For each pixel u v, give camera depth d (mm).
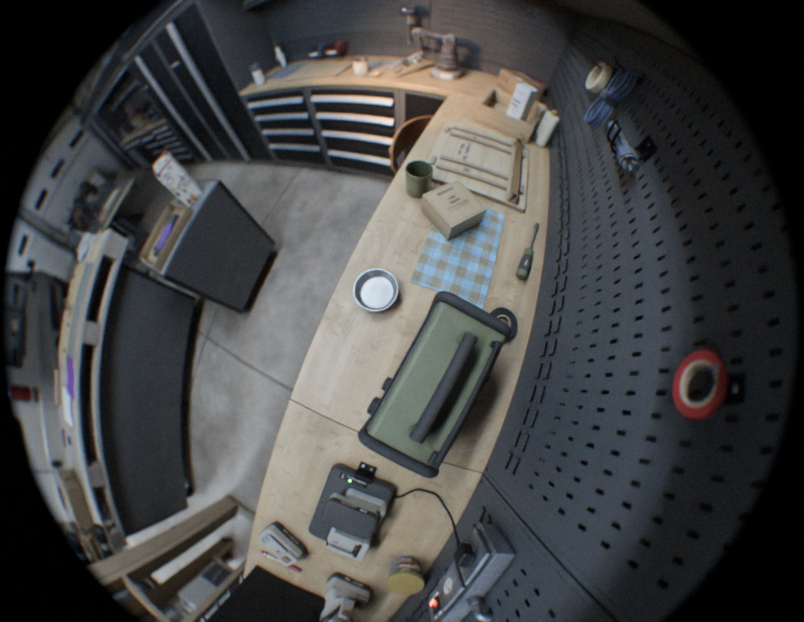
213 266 1069
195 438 1359
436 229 650
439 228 636
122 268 727
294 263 1667
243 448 1365
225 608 178
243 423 1408
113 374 676
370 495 470
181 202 849
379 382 563
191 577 567
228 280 1229
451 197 595
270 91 1013
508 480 386
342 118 1204
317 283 1629
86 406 486
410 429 342
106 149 1332
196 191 807
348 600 309
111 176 2423
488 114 718
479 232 649
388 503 468
